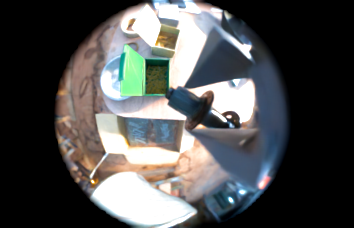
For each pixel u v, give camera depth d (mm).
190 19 148
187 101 86
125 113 203
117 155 988
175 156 404
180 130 404
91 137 784
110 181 302
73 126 621
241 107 336
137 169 1152
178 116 248
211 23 165
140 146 422
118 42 130
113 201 193
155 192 637
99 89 684
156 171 1184
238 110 332
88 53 452
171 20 114
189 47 191
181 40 177
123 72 82
